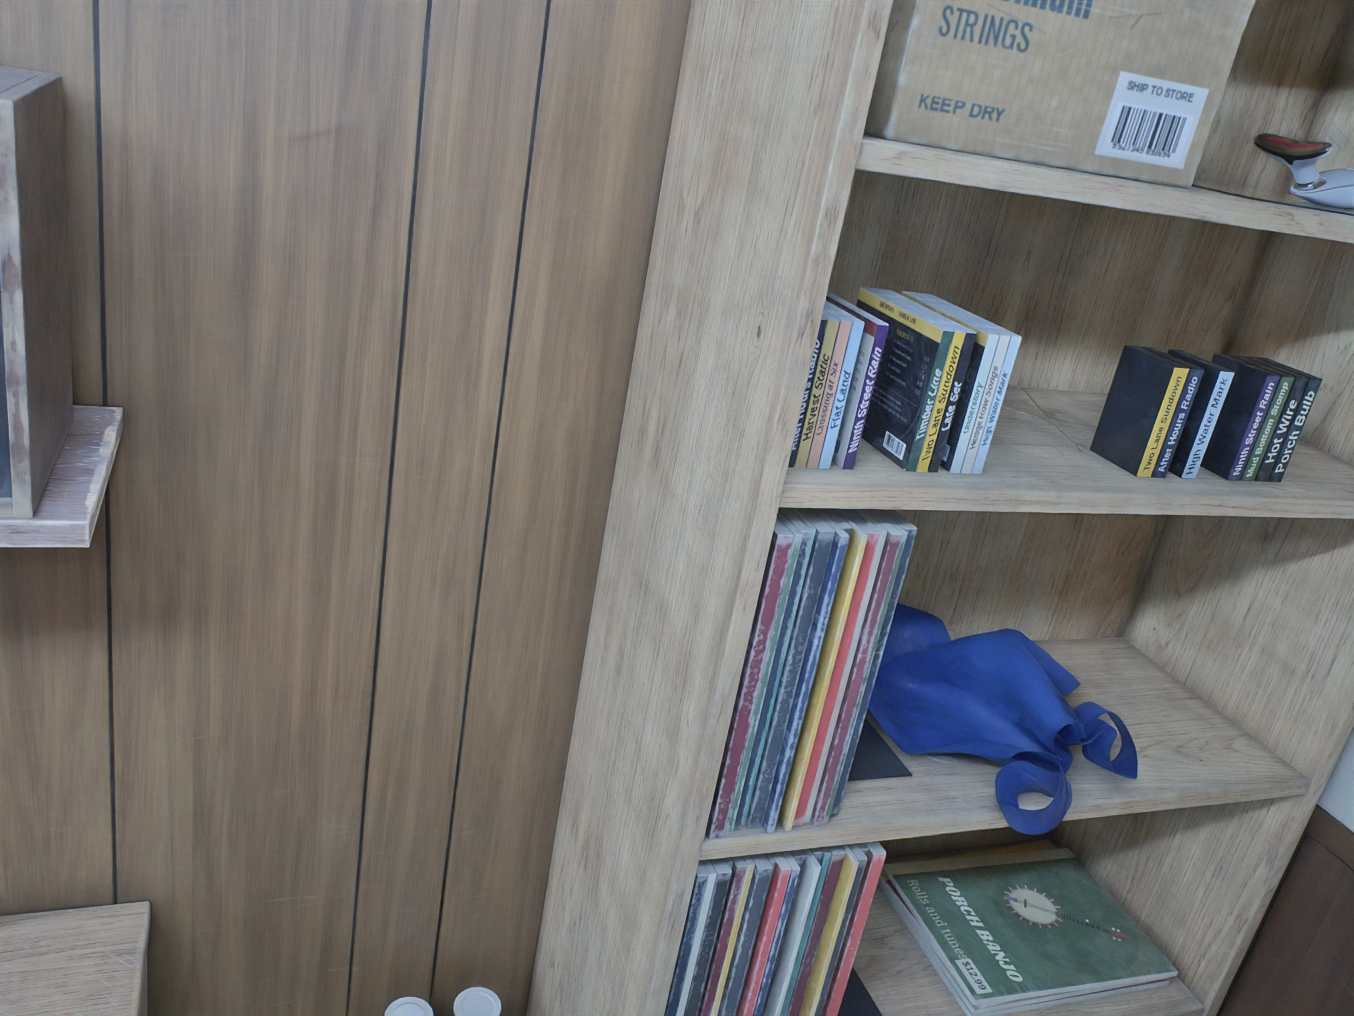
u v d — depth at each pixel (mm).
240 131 921
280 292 984
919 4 781
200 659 1101
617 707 1136
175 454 1011
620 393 1134
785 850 1014
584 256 1062
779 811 1017
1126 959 1388
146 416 989
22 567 1007
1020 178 806
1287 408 1053
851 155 751
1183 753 1260
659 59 1010
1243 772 1243
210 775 1158
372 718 1196
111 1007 1063
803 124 787
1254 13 1186
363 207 977
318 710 1168
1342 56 1239
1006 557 1391
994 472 966
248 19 890
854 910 1102
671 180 1029
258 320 987
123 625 1061
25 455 745
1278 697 1294
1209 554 1391
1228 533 1365
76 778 1109
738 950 1061
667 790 1000
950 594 1385
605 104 1010
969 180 793
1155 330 1320
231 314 978
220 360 991
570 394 1116
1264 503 1035
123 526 1022
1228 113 1227
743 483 866
